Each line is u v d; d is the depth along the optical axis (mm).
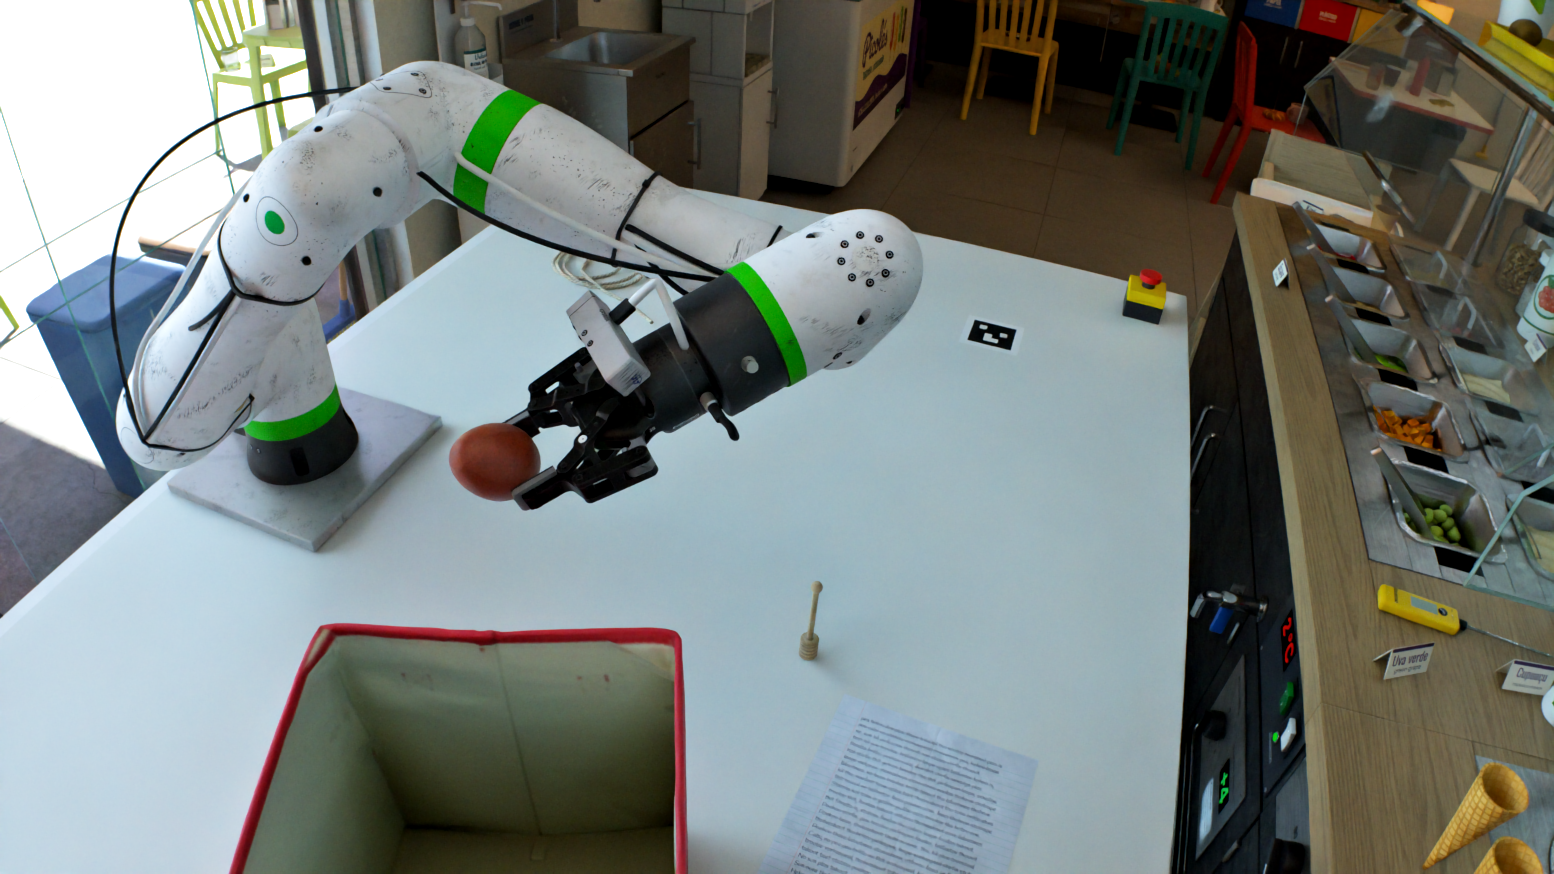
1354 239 1745
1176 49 4214
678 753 571
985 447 1293
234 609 1001
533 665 660
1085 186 4222
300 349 1062
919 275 711
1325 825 726
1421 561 981
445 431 1274
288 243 690
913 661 996
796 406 1349
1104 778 882
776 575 1089
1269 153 2467
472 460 659
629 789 771
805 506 1184
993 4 4456
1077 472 1259
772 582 1080
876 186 4040
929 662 996
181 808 798
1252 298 1549
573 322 679
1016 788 873
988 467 1259
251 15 4142
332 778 640
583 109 2489
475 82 812
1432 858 648
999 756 903
